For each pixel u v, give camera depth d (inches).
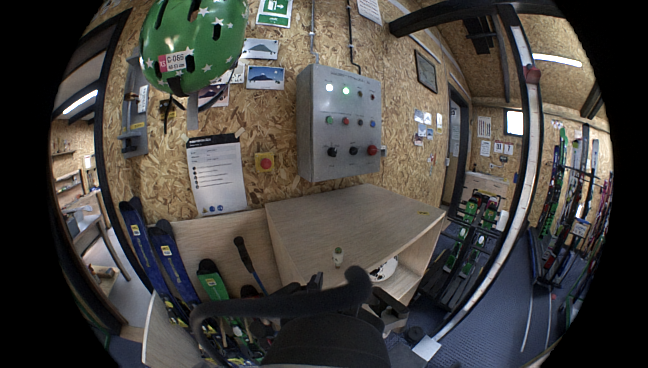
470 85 73.73
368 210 21.38
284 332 2.38
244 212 21.63
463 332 22.06
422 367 16.16
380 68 30.95
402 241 14.14
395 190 41.90
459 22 33.65
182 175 16.73
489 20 21.15
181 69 4.50
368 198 25.62
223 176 20.06
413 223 17.24
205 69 5.60
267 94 21.03
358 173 25.32
